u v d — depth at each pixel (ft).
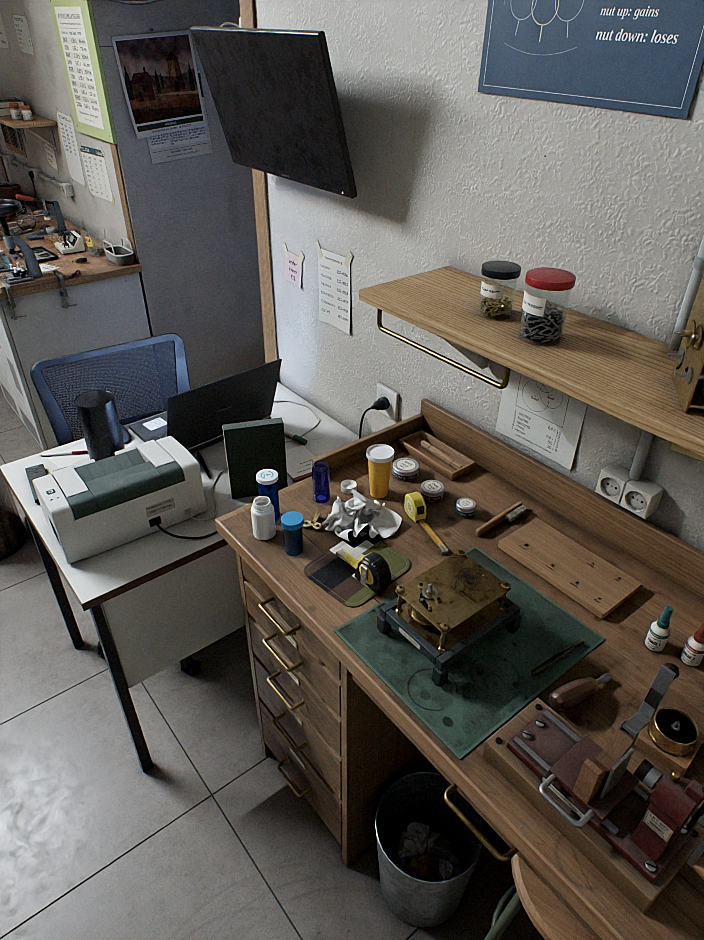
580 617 3.859
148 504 5.078
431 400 5.455
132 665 5.406
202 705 6.734
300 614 3.938
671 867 2.606
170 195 9.430
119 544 5.100
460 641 3.455
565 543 4.321
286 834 5.682
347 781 4.673
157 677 7.013
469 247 4.535
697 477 3.801
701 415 2.982
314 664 4.332
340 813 5.054
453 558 3.766
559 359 3.457
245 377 5.909
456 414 5.270
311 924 5.122
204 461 6.052
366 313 5.729
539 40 3.599
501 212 4.218
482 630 3.516
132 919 5.141
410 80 4.417
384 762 4.930
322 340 6.447
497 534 4.471
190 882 5.363
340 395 6.549
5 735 6.437
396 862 5.257
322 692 4.403
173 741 6.399
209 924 5.117
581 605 3.938
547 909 3.453
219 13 8.721
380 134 4.818
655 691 2.708
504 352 3.523
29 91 10.742
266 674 5.277
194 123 9.115
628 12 3.195
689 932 2.535
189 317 10.522
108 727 6.518
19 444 10.760
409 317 4.010
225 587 5.677
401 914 5.068
